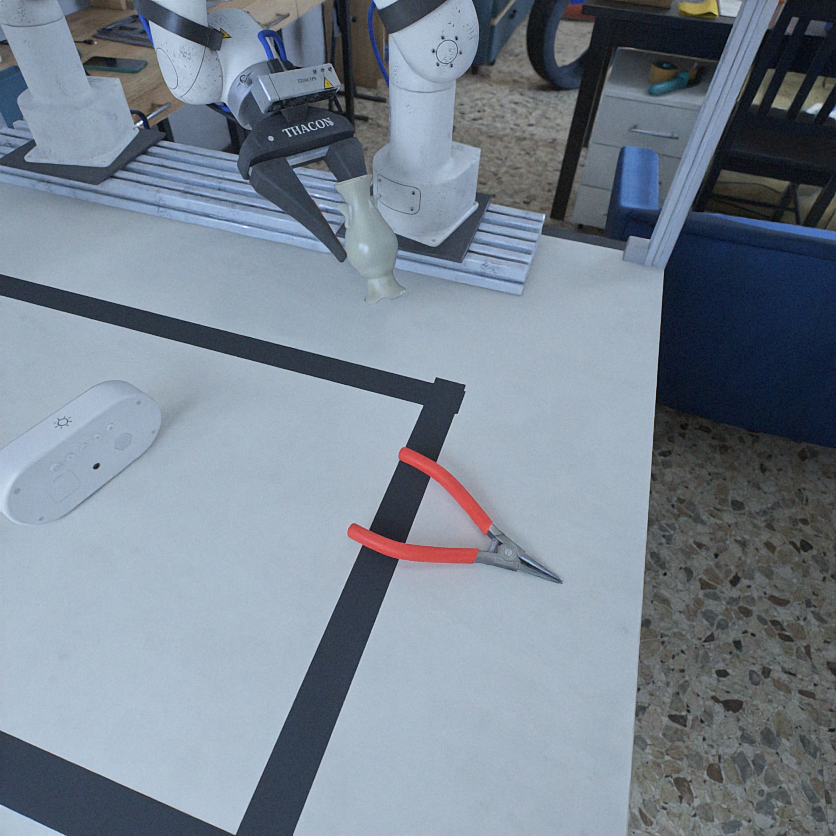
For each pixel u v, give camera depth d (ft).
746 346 4.102
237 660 1.519
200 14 1.819
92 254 2.649
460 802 1.333
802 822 3.623
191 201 2.734
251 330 2.353
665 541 4.876
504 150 9.440
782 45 5.914
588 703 1.481
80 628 1.558
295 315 2.423
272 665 1.514
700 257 3.815
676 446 5.547
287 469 1.917
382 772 1.366
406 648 1.554
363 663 1.525
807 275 3.536
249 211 2.686
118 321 2.359
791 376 4.170
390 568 1.700
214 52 1.939
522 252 2.601
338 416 2.073
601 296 2.579
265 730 1.415
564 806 1.335
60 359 2.208
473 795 1.343
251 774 1.354
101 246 2.692
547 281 2.637
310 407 2.096
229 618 1.589
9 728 1.398
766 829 3.593
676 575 4.679
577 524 1.820
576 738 1.427
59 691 1.455
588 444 2.030
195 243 2.734
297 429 2.028
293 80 1.894
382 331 2.377
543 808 1.331
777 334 3.932
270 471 1.909
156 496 1.832
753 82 5.821
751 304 3.845
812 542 4.920
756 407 4.535
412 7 1.685
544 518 1.830
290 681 1.490
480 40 10.944
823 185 6.366
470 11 1.762
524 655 1.553
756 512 5.095
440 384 2.192
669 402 4.892
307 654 1.535
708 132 2.276
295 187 1.991
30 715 1.418
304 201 1.994
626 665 1.545
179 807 1.308
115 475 1.878
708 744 3.889
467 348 2.328
